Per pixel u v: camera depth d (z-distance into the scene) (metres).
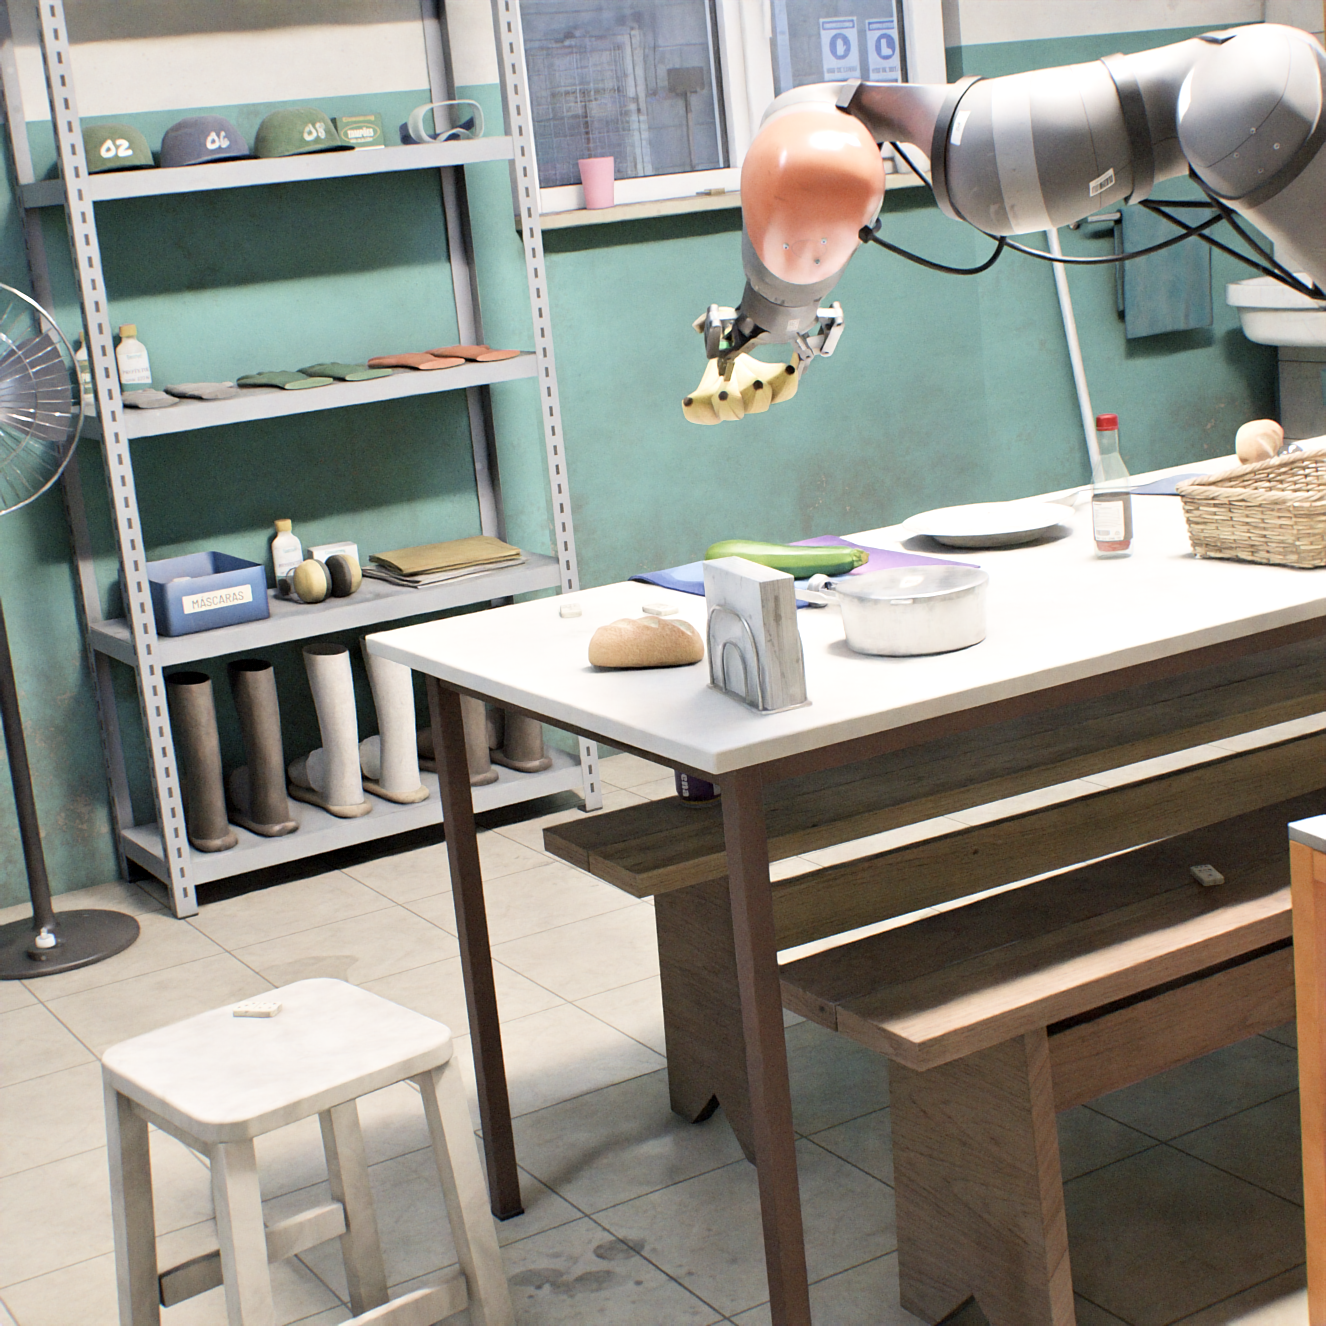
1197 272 5.540
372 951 3.864
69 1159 3.142
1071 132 1.917
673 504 4.959
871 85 2.037
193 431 4.379
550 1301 2.615
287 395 4.107
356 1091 2.163
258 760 4.225
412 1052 2.202
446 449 4.660
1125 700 3.277
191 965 3.886
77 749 4.345
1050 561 2.735
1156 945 2.314
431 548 4.536
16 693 3.961
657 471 4.927
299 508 4.512
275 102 4.375
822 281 2.092
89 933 4.024
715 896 2.858
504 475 4.737
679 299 4.897
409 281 4.568
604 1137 3.037
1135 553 2.731
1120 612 2.421
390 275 4.545
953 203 2.008
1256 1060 3.070
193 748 4.149
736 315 2.213
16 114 4.120
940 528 2.963
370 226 4.509
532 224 4.311
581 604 2.764
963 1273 2.402
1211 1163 2.788
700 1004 2.955
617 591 2.823
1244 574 2.549
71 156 3.849
